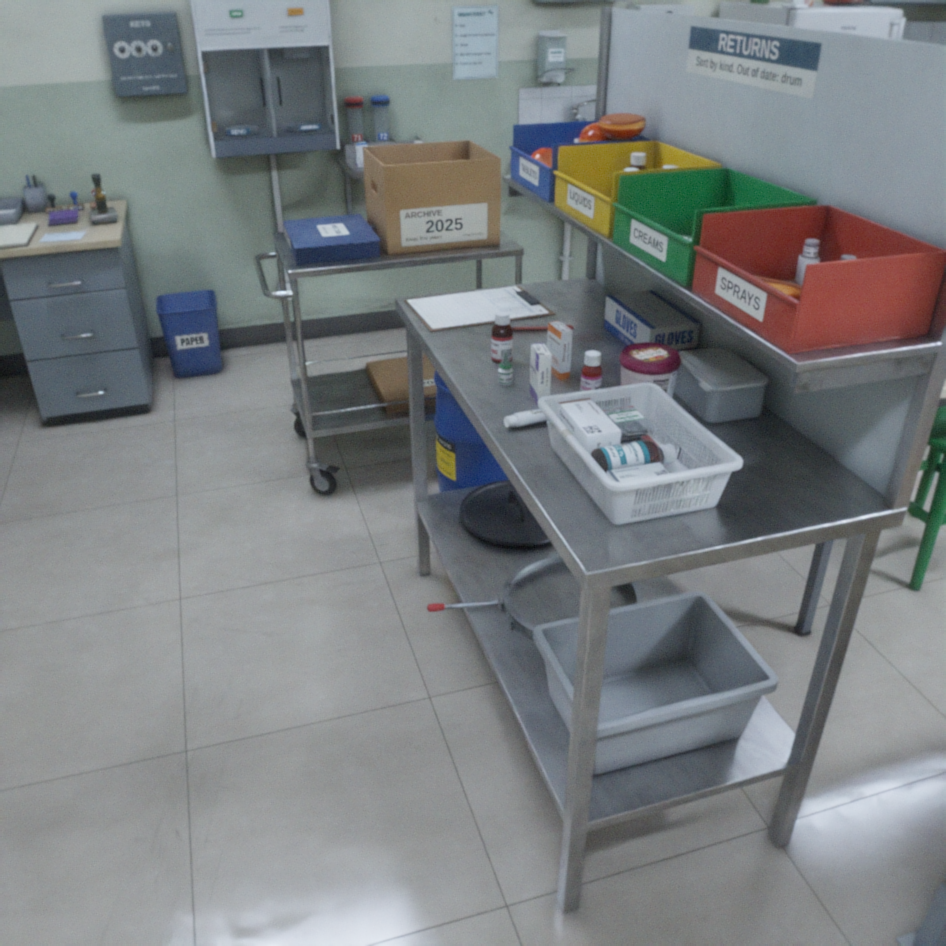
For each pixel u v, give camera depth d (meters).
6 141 3.481
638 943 1.645
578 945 1.643
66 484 3.115
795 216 1.391
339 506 2.978
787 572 2.641
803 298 1.149
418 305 2.172
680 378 1.801
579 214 1.780
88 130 3.552
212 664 2.315
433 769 2.011
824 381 1.199
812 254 1.338
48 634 2.419
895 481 1.353
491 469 2.683
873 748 2.047
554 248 4.430
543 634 1.781
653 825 1.874
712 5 4.051
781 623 2.439
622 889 1.744
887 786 1.951
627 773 1.668
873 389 1.391
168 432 3.452
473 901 1.725
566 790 1.551
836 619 1.509
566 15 3.884
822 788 1.951
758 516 1.358
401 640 2.394
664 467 1.482
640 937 1.655
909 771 1.986
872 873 1.763
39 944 1.643
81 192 3.659
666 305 1.945
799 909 1.698
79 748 2.066
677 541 1.302
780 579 2.611
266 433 3.437
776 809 1.795
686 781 1.650
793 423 1.609
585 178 1.882
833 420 1.498
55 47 3.372
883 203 1.303
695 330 1.861
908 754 2.029
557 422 1.442
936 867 1.771
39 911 1.702
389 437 3.400
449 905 1.717
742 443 1.561
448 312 2.128
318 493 3.051
